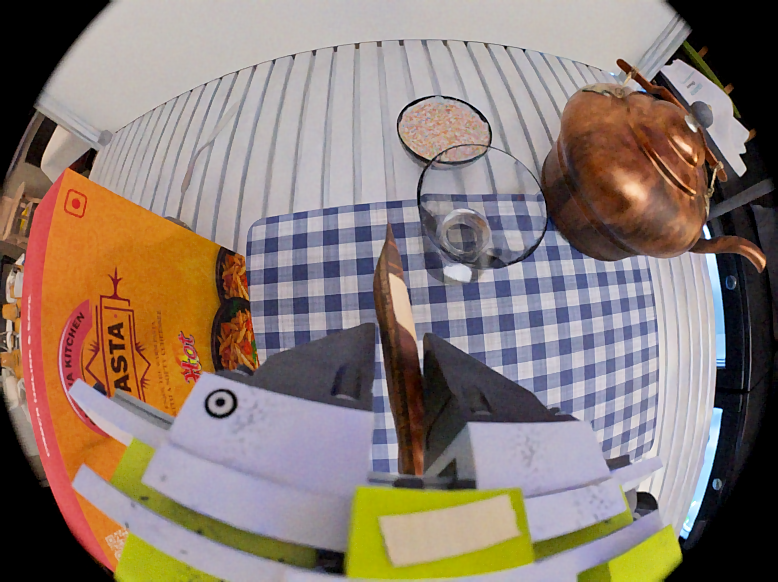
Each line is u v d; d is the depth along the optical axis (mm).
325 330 260
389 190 294
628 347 240
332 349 87
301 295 266
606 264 256
